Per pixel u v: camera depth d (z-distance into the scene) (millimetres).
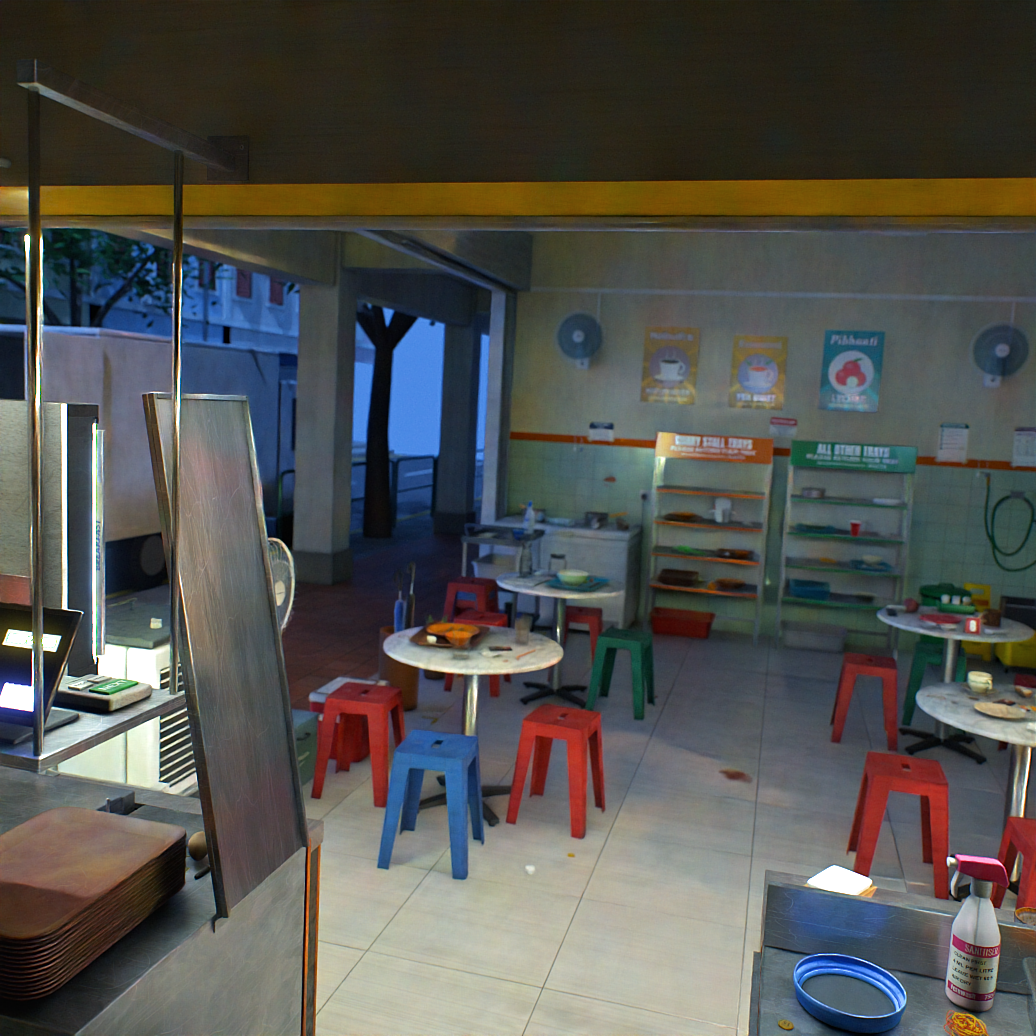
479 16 1548
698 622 7894
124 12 1712
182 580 1702
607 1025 2905
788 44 1432
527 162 1551
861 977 1702
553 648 4370
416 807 4110
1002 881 1627
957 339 7565
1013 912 1977
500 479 8420
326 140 1637
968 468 7634
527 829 4212
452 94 1572
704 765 5088
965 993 1634
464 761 3751
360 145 1622
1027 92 1357
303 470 9296
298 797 2023
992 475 7593
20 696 1408
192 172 1709
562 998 3025
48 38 1758
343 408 9312
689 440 7714
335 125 1630
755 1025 1570
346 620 7925
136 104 1724
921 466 7723
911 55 1391
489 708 5848
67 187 1792
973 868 1629
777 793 4761
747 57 1449
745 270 7929
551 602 7901
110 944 1604
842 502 7457
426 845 4015
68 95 1294
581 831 4145
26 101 1783
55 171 1782
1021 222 1617
